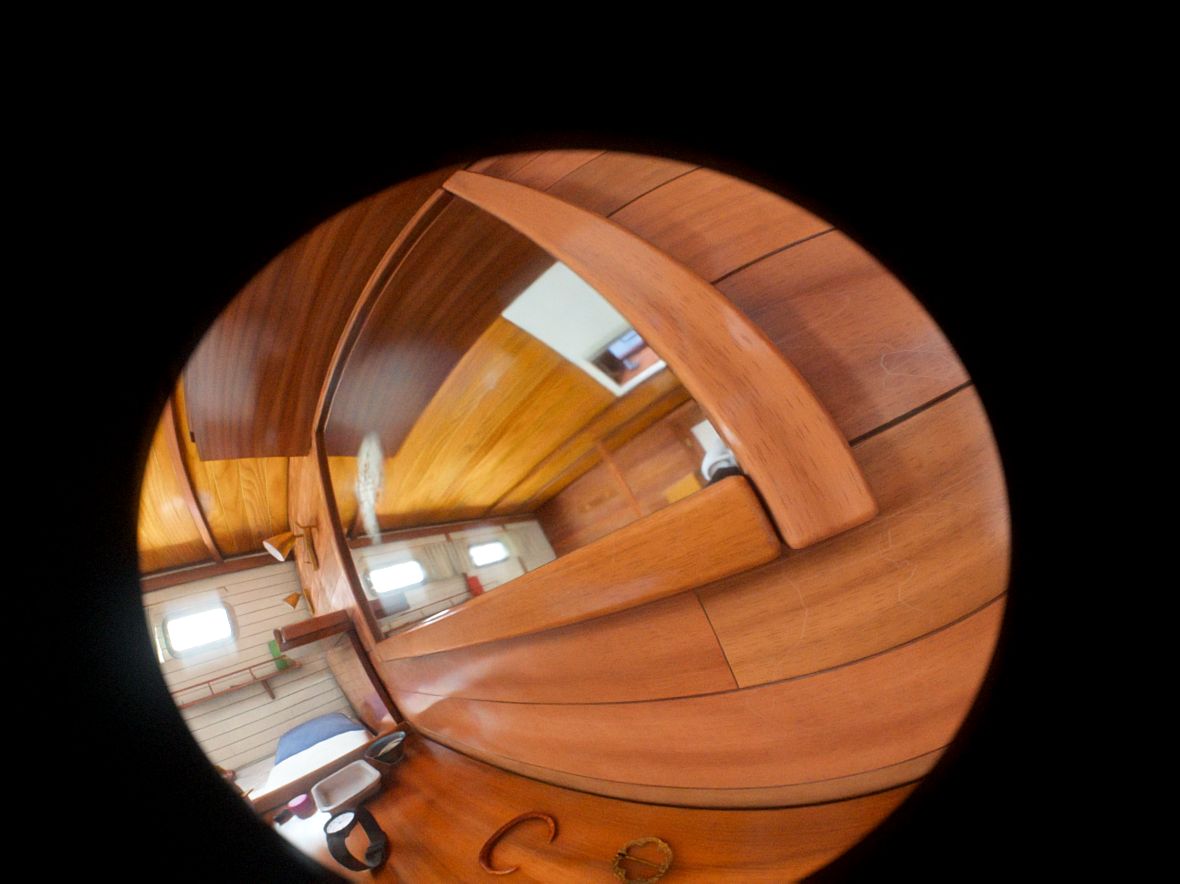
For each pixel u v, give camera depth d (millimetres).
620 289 72
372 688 440
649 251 62
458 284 125
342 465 281
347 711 1131
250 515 869
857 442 63
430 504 172
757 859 62
